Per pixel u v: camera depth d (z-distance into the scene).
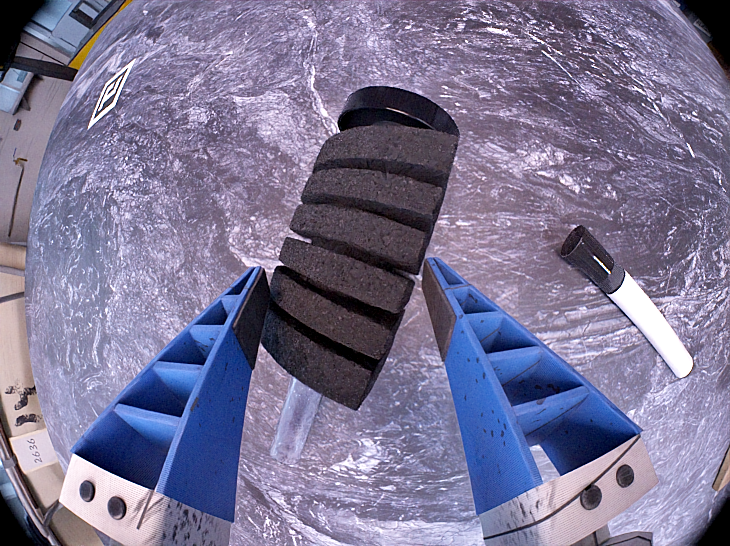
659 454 0.096
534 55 0.125
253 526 0.153
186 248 0.166
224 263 0.159
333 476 0.142
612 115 0.114
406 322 0.138
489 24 0.131
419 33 0.140
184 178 0.169
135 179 0.184
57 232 0.230
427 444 0.133
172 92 0.182
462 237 0.134
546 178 0.125
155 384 0.052
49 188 0.258
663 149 0.104
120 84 0.214
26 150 0.807
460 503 0.127
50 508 0.256
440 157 0.074
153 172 0.178
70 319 0.210
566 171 0.123
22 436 0.228
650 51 0.097
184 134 0.173
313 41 0.155
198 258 0.163
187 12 0.198
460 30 0.135
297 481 0.146
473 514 0.125
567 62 0.120
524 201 0.128
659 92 0.100
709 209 0.092
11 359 0.319
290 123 0.154
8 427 0.235
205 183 0.165
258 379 0.152
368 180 0.082
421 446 0.133
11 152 0.661
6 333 0.312
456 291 0.078
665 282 0.106
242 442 0.154
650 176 0.108
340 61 0.150
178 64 0.186
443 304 0.075
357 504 0.139
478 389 0.054
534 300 0.126
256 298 0.084
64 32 0.814
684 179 0.099
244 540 0.155
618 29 0.104
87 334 0.198
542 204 0.126
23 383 0.352
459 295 0.079
